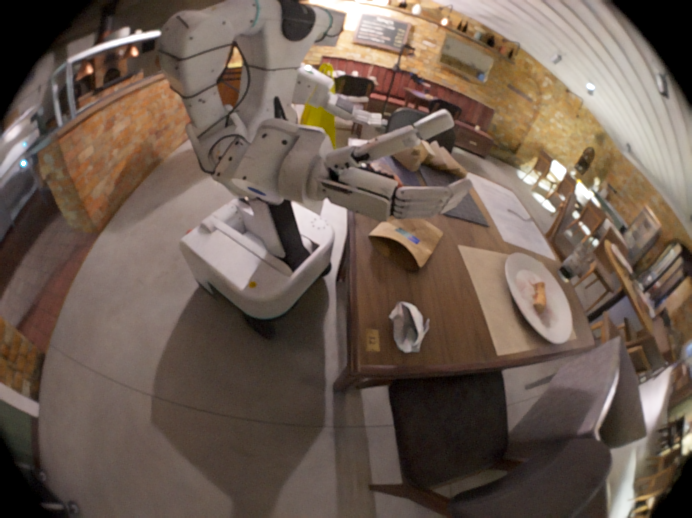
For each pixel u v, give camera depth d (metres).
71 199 0.780
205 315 1.031
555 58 1.340
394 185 0.219
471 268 0.480
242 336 1.021
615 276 2.837
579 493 0.138
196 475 0.601
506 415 0.566
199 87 0.282
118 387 0.681
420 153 0.684
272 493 0.648
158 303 0.991
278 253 0.833
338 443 0.836
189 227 1.322
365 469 0.782
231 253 0.823
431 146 0.752
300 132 0.246
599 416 0.325
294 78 0.438
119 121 0.931
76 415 0.467
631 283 0.971
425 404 0.558
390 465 0.806
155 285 1.041
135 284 1.005
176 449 0.638
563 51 1.131
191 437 0.695
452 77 2.787
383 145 0.165
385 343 0.341
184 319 0.989
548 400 0.669
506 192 0.842
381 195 0.235
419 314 0.349
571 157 3.486
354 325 0.349
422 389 0.582
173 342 0.909
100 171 0.945
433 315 0.388
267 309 0.807
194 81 0.253
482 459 0.480
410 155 0.655
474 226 0.588
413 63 2.679
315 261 0.897
